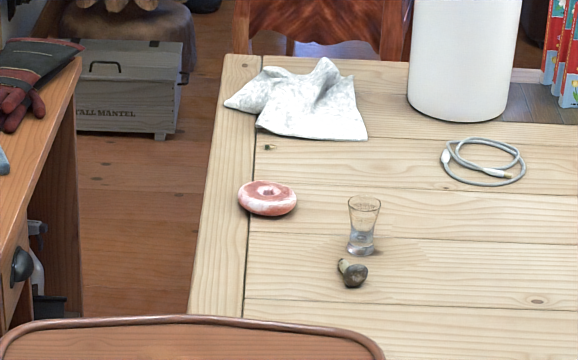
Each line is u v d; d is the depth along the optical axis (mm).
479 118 2225
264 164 2050
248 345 1554
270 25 3179
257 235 1848
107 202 3437
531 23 4524
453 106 2209
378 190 1990
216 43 4503
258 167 2040
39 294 2716
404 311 1688
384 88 2348
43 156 2193
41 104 2305
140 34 4029
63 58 2446
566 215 1946
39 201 2695
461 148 2138
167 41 4079
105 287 3062
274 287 1726
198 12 4745
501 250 1842
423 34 2187
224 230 1856
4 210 1994
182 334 1568
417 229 1886
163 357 1523
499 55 2177
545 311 1702
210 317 1589
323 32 3161
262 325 1583
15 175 2100
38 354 1514
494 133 2198
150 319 1581
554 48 2370
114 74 3692
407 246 1840
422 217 1919
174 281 3102
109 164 3636
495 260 1816
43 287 2727
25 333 1550
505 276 1778
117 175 3579
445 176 2044
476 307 1707
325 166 2055
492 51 2164
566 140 2187
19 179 2088
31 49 2462
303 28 3167
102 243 3244
